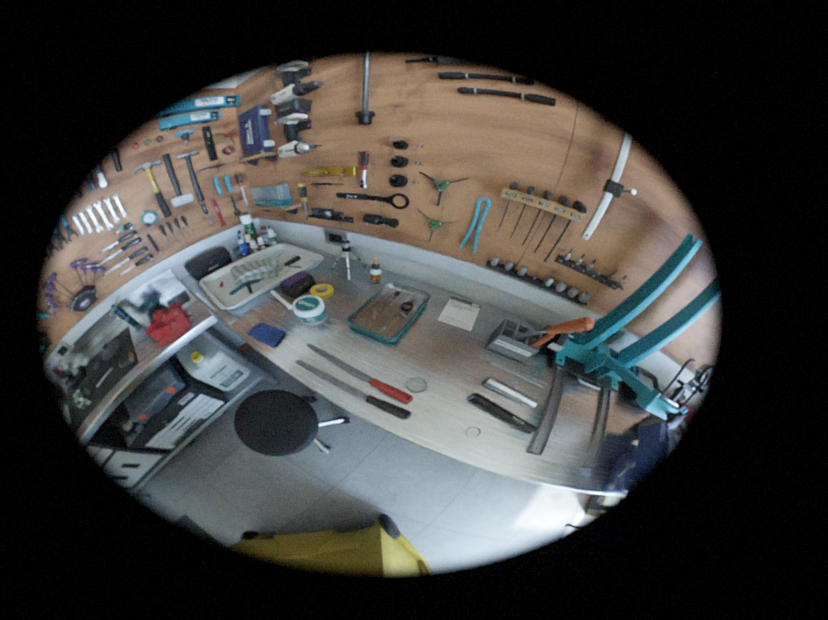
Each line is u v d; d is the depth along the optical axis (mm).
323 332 571
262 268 731
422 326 594
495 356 517
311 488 741
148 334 491
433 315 627
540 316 584
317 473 822
